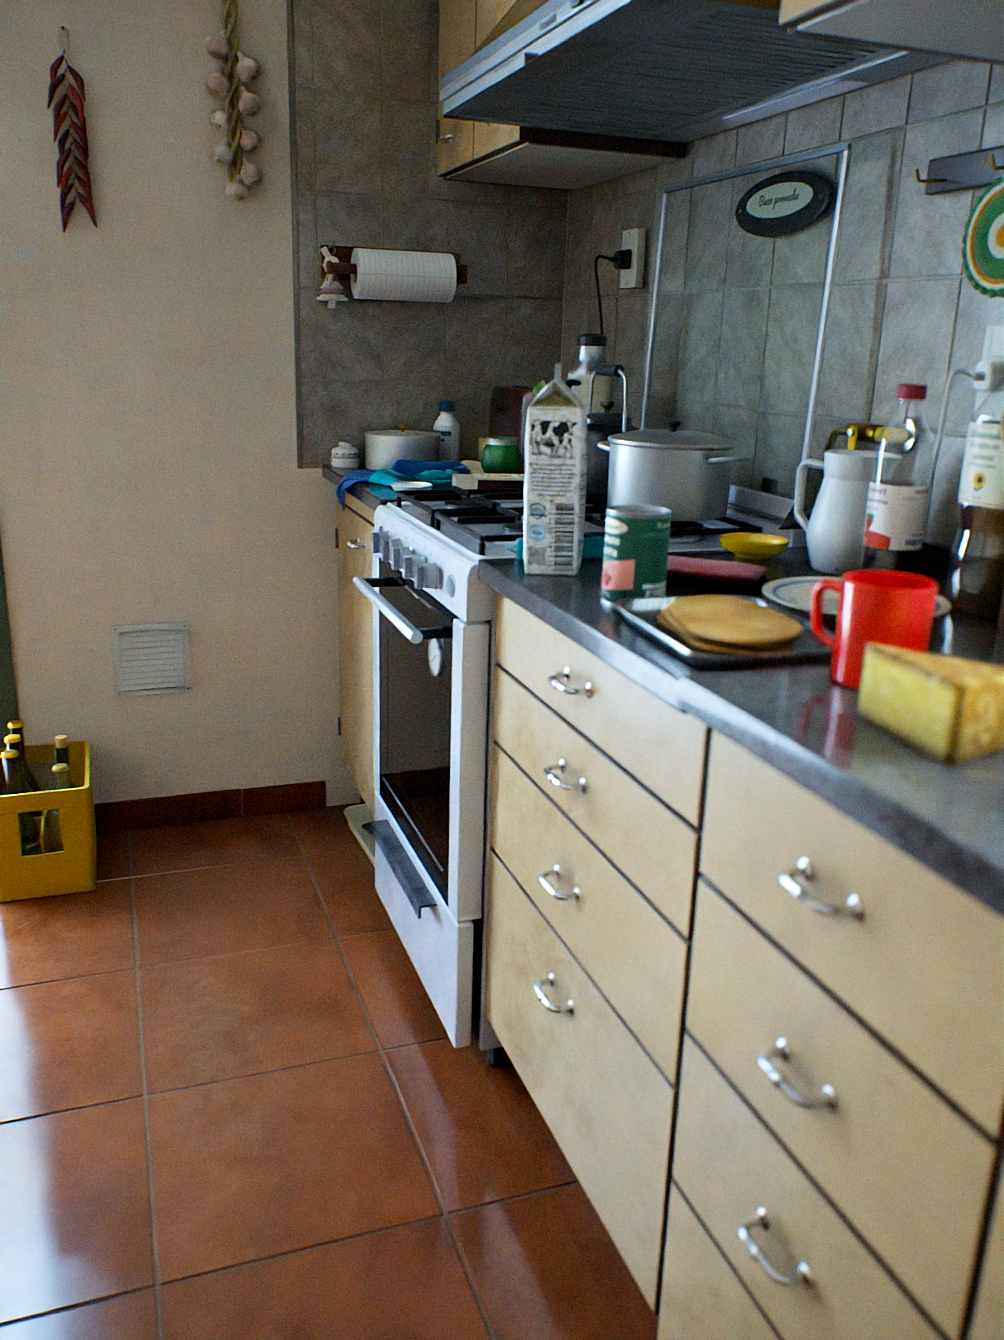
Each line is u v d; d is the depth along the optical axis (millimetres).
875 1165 811
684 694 965
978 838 662
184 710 2602
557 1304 1371
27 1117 1666
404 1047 1861
